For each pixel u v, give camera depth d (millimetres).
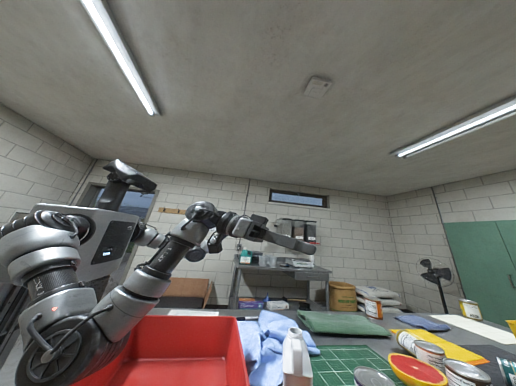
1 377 1152
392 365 493
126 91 1350
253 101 1345
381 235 3263
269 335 598
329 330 706
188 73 1150
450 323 917
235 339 480
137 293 286
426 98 1190
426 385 435
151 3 805
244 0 768
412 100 1215
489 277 1786
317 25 836
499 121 1340
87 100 1487
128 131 1927
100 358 246
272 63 1037
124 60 1062
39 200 2149
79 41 1003
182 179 2978
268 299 2341
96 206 620
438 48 889
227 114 1517
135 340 507
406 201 3208
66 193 2491
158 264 326
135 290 287
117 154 2592
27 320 259
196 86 1249
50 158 2172
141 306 281
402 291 2932
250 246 2764
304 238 2754
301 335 454
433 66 979
